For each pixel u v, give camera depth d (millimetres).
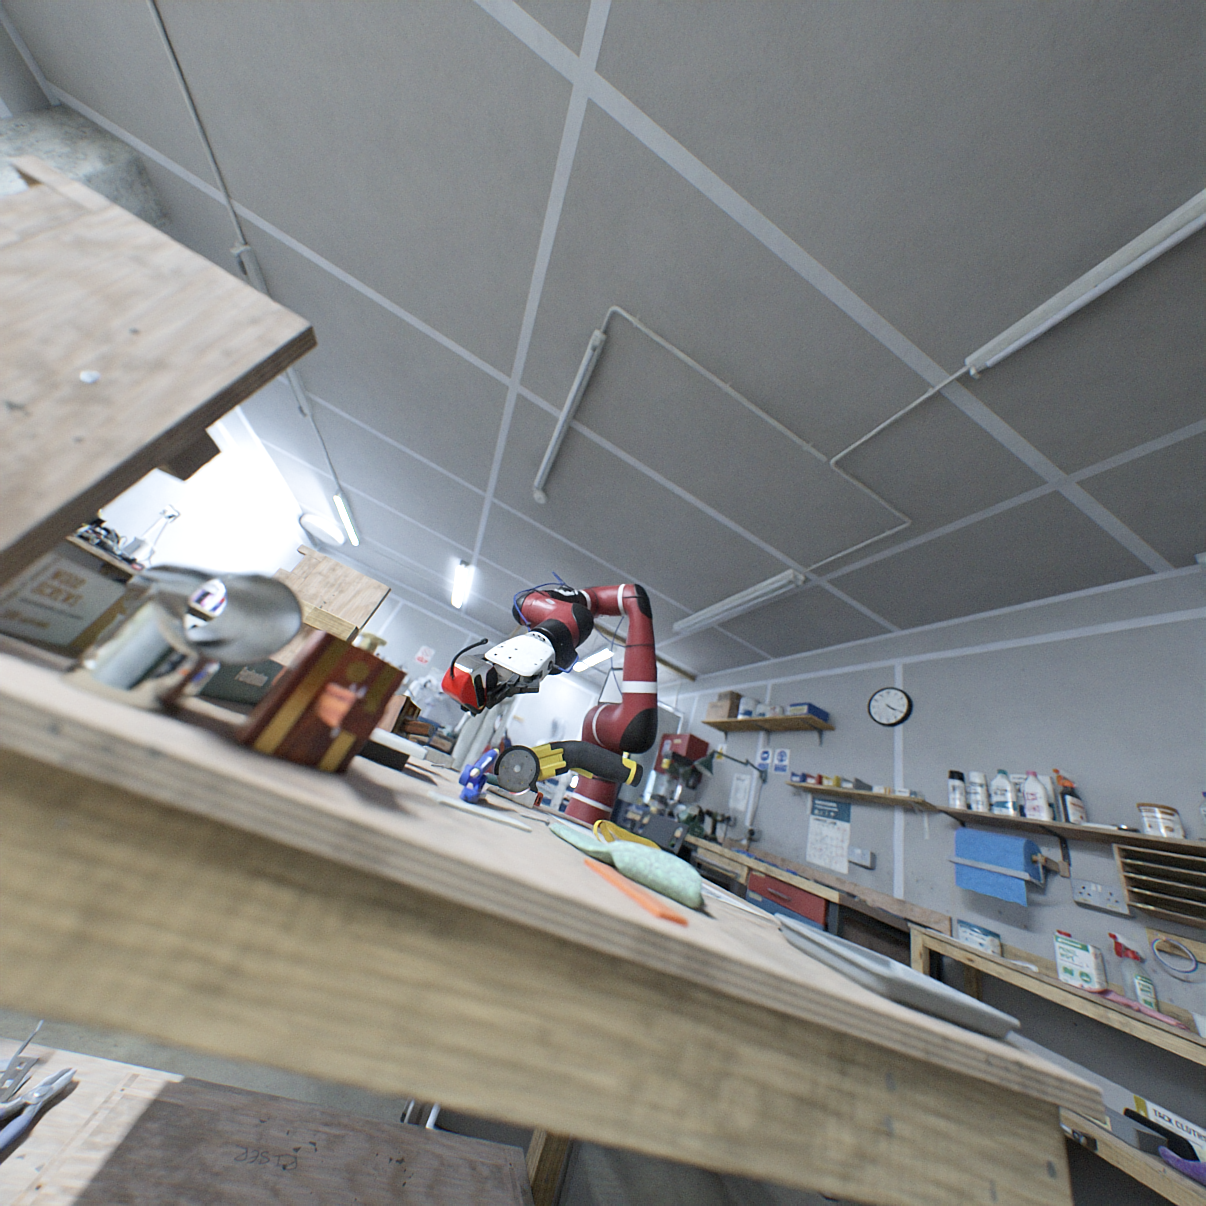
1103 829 1498
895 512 2036
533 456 2687
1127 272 1085
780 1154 203
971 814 1873
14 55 1660
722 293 1529
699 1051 204
